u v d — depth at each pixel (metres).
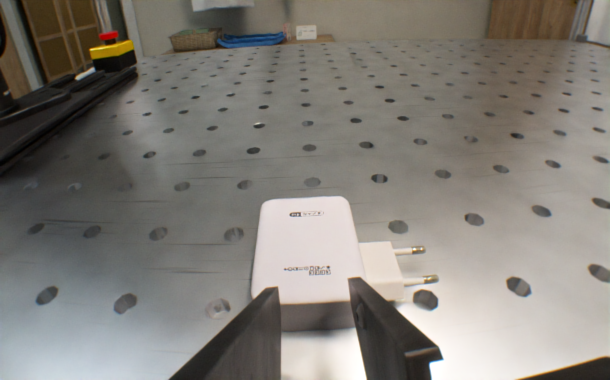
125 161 0.268
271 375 0.067
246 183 0.236
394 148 0.262
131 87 0.485
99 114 0.383
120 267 0.160
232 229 0.188
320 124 0.313
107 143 0.304
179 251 0.171
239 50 0.681
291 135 0.296
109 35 0.581
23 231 0.185
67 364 0.110
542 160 0.226
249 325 0.056
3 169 0.257
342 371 0.109
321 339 0.122
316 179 0.232
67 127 0.351
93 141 0.310
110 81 0.455
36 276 0.152
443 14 1.563
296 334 0.124
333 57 0.566
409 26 1.604
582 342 0.104
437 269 0.149
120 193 0.224
